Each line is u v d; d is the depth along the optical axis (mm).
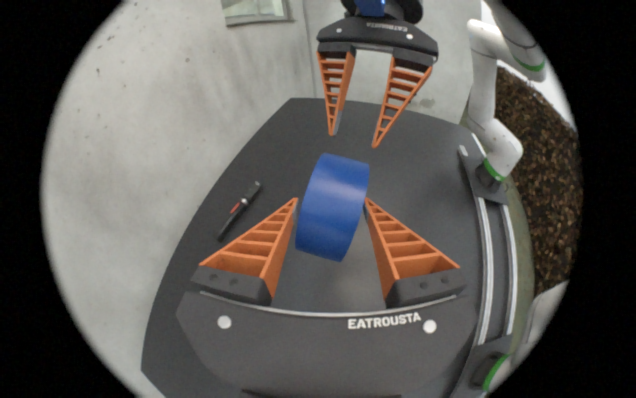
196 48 464
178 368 205
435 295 54
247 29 677
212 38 509
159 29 230
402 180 580
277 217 133
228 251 93
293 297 392
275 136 818
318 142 750
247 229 526
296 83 1532
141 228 458
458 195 508
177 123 556
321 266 438
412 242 89
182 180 661
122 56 159
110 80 169
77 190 150
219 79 690
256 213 560
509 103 1130
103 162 258
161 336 274
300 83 1616
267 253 99
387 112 885
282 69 1219
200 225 550
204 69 572
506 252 321
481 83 284
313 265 442
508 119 1268
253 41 779
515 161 302
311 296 390
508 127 1345
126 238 379
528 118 758
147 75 318
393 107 133
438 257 75
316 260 449
